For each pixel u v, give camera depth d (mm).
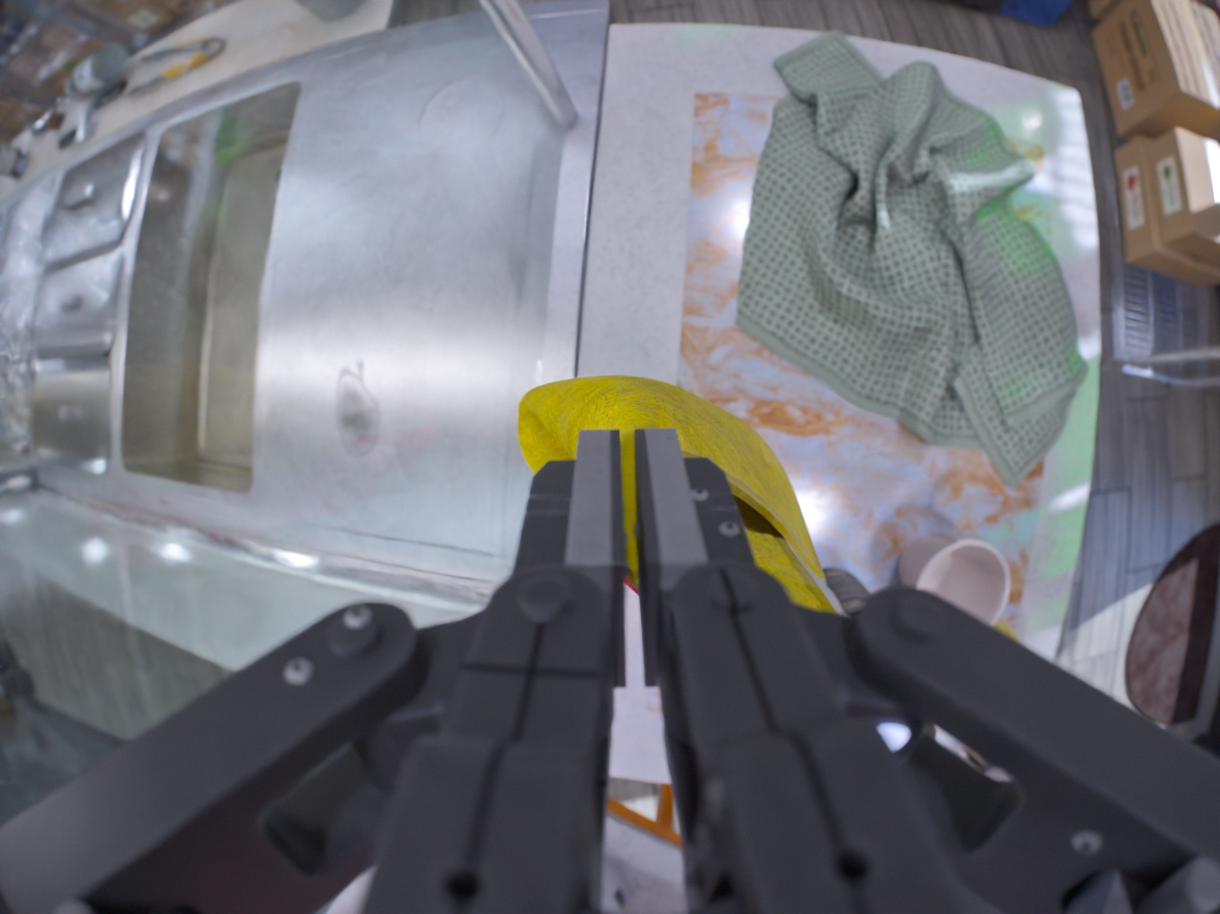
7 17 939
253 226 707
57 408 586
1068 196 383
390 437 514
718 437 147
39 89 1512
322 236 511
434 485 510
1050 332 379
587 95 453
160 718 1884
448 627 58
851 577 415
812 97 397
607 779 57
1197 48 614
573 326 475
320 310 517
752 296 438
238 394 733
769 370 451
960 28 1128
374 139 492
